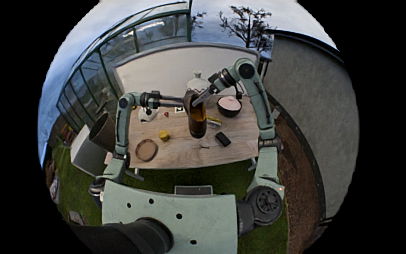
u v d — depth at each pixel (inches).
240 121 30.04
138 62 24.52
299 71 36.58
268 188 5.09
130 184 39.22
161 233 2.31
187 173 45.77
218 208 3.76
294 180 33.83
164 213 3.54
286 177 37.16
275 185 5.30
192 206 3.90
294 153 46.49
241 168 45.99
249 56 26.23
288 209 23.06
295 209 20.41
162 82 33.66
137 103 12.51
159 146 24.57
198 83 26.57
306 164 37.63
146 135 27.11
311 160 35.26
